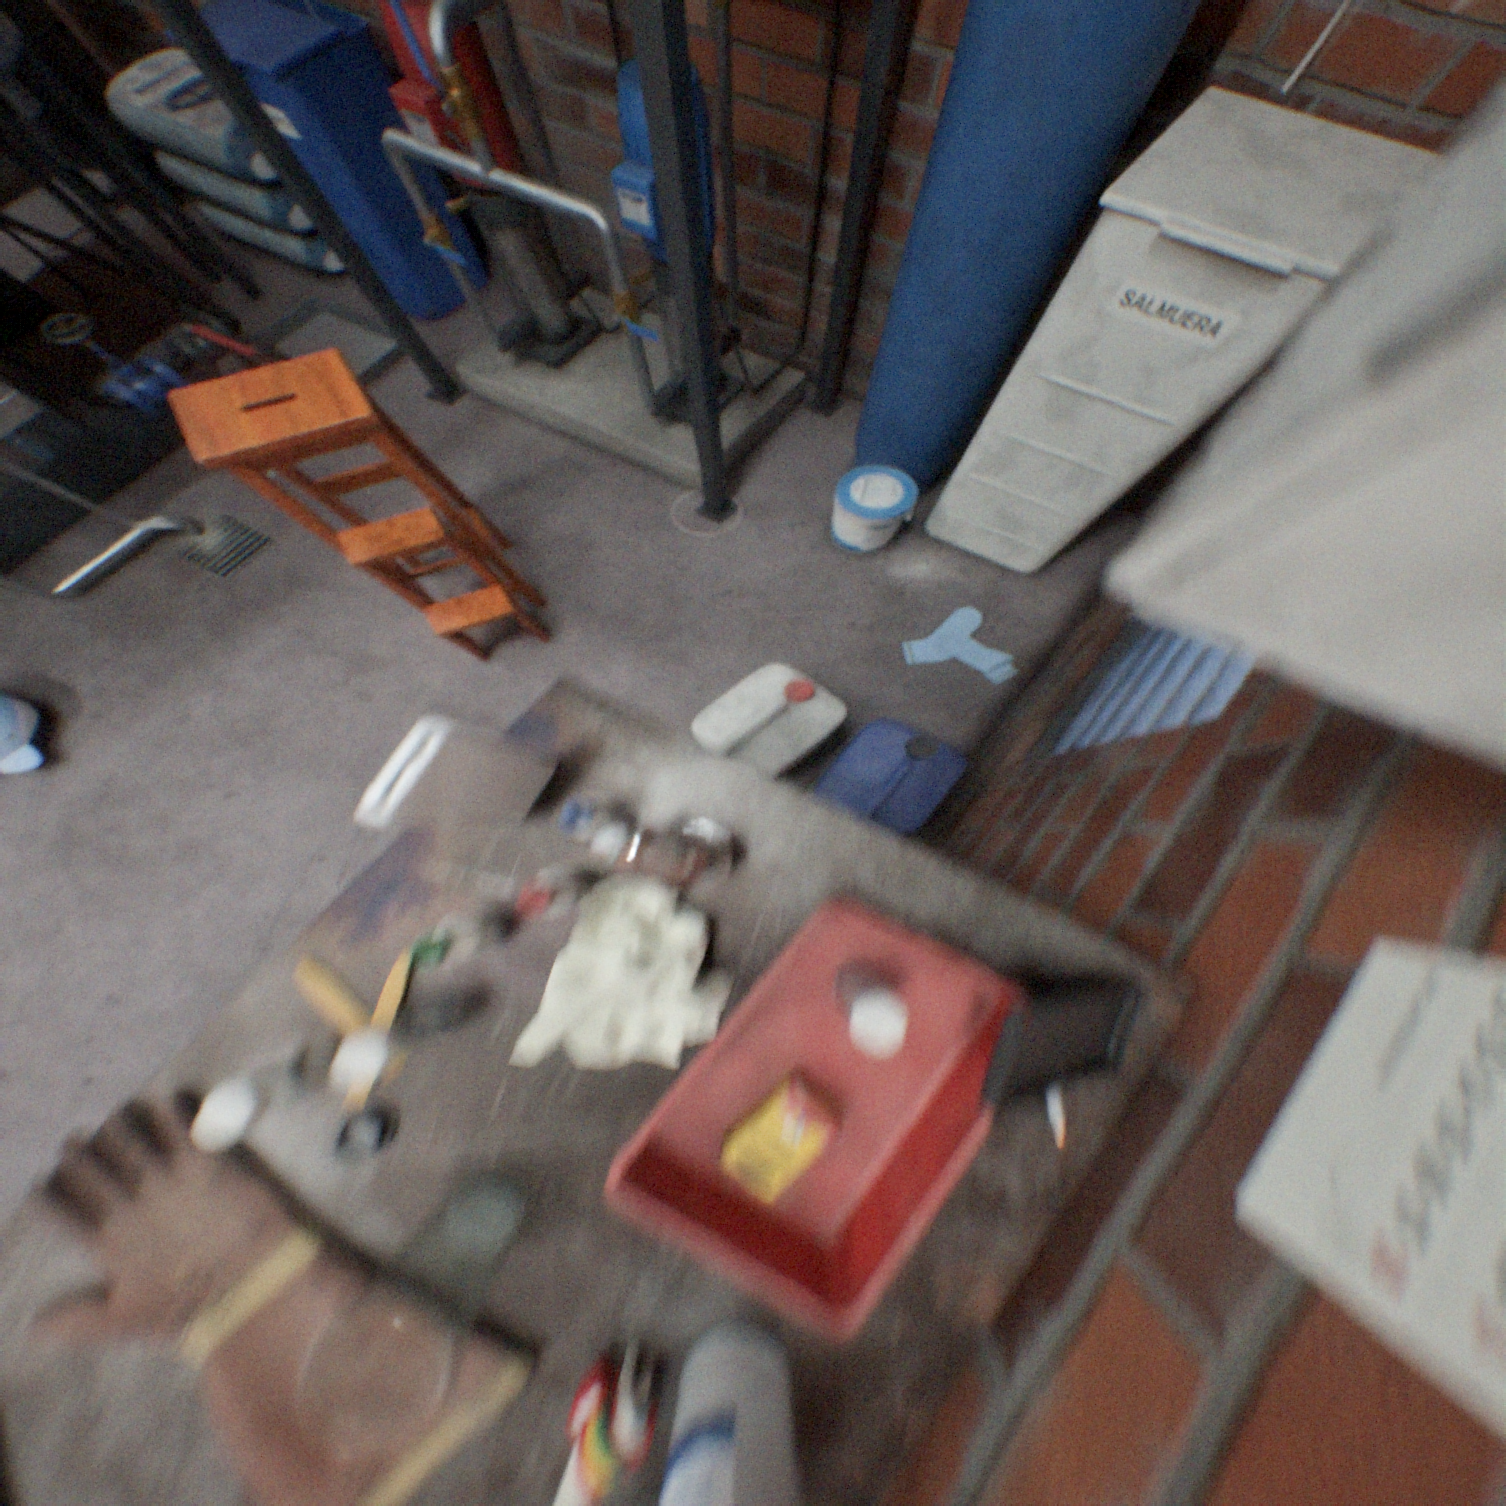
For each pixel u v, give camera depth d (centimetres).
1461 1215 19.6
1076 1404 25.0
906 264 91.2
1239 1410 20.8
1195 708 67.0
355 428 80.8
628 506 148.0
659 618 139.7
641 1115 33.4
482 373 147.0
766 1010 34.5
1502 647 14.8
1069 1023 30.0
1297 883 34.7
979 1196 32.3
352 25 117.0
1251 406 19.6
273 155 99.6
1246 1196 25.2
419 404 156.7
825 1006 34.6
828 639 138.2
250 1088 27.5
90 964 119.1
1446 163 22.1
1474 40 65.0
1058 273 105.9
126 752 131.0
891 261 117.9
